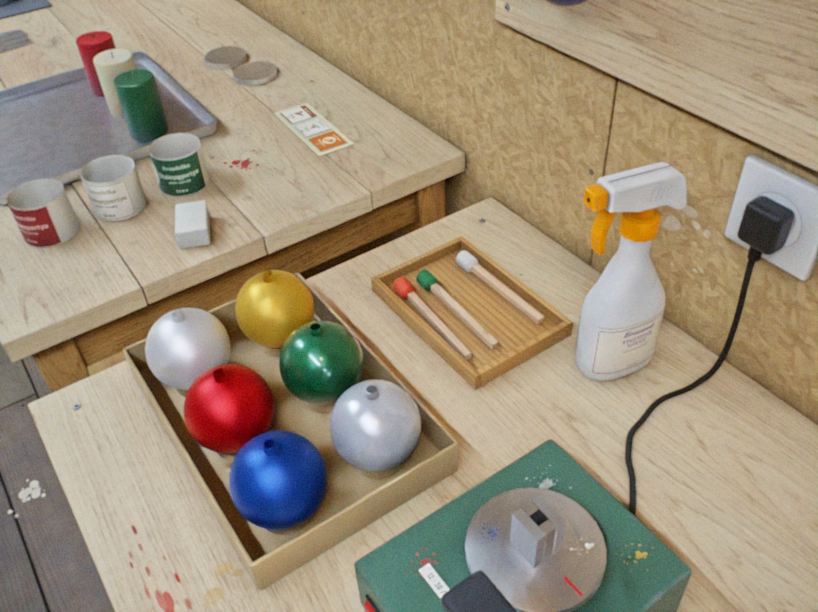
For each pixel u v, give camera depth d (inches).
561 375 30.71
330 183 38.87
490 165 39.25
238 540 24.05
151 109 41.47
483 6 34.58
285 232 36.40
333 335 28.02
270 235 35.98
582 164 33.41
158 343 28.53
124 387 31.23
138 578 24.96
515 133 36.44
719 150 27.13
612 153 31.61
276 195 38.27
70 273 34.35
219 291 37.42
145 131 42.02
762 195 25.77
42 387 78.15
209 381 26.48
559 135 33.88
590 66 30.63
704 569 24.37
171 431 27.40
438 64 39.41
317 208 37.28
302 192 38.37
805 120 23.37
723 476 26.90
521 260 36.18
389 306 34.01
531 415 29.27
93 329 34.49
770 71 23.67
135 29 54.67
